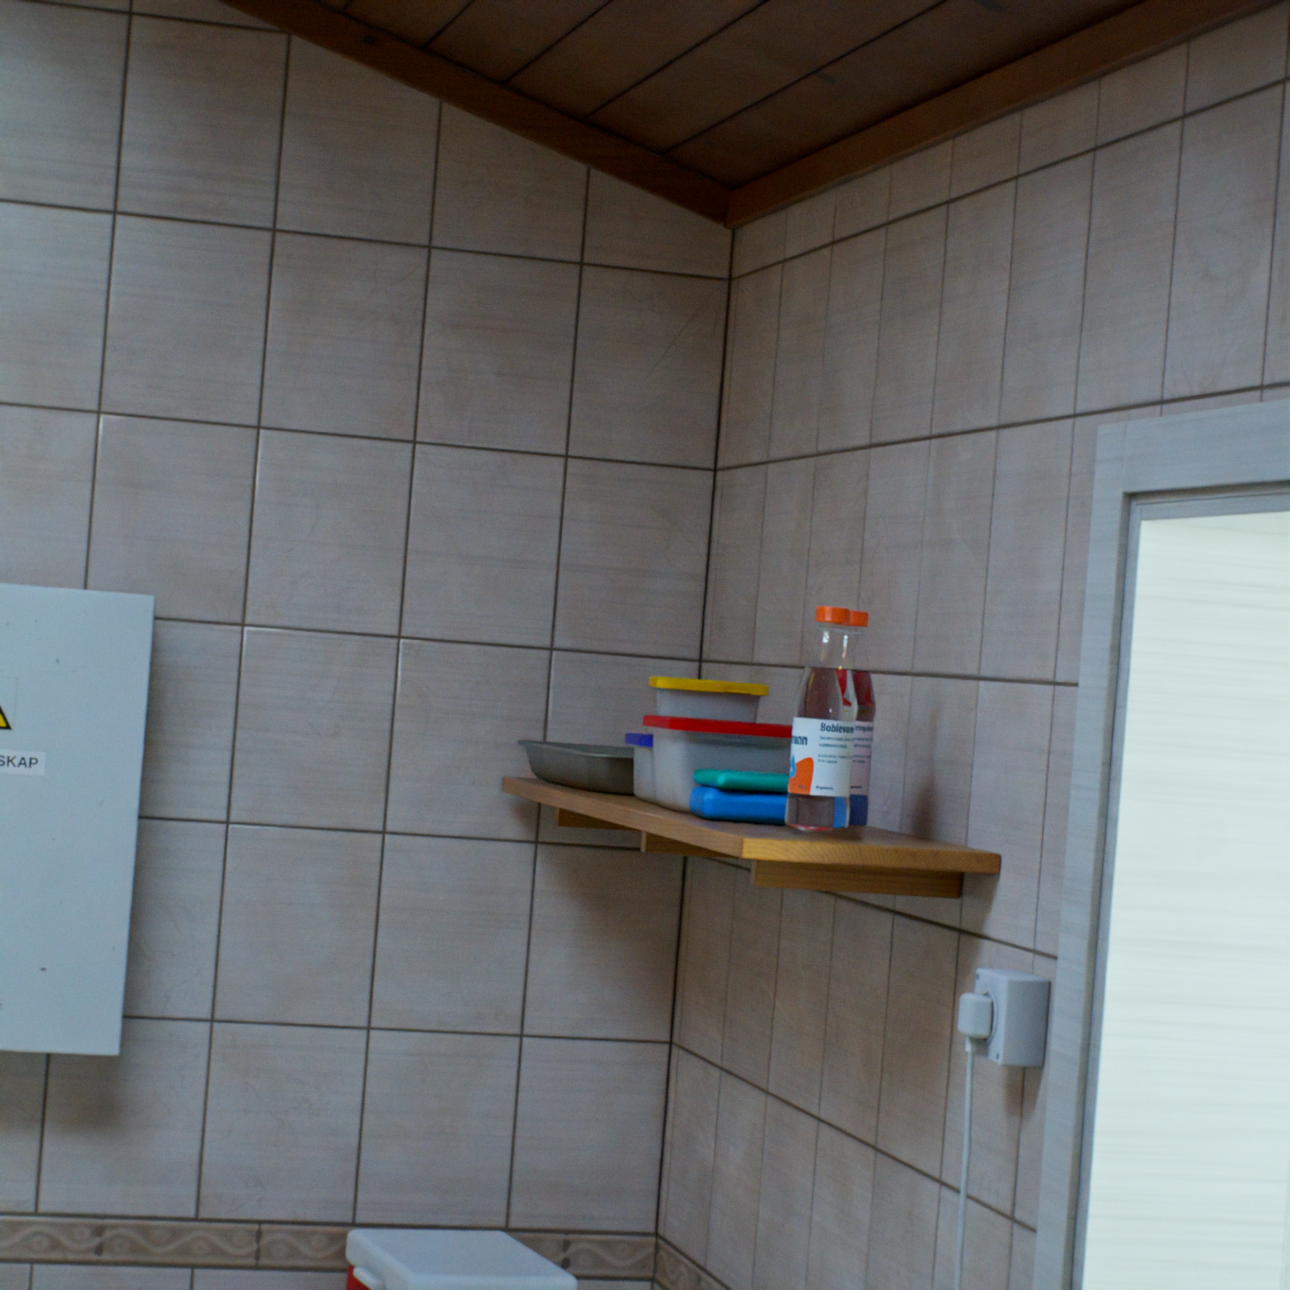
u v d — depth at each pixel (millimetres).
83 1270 4116
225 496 4150
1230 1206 2924
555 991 4266
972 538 3318
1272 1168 2934
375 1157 4208
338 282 4183
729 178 4261
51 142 4090
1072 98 3139
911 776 3446
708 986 4151
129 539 4120
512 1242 4052
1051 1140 2957
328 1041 4191
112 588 4115
